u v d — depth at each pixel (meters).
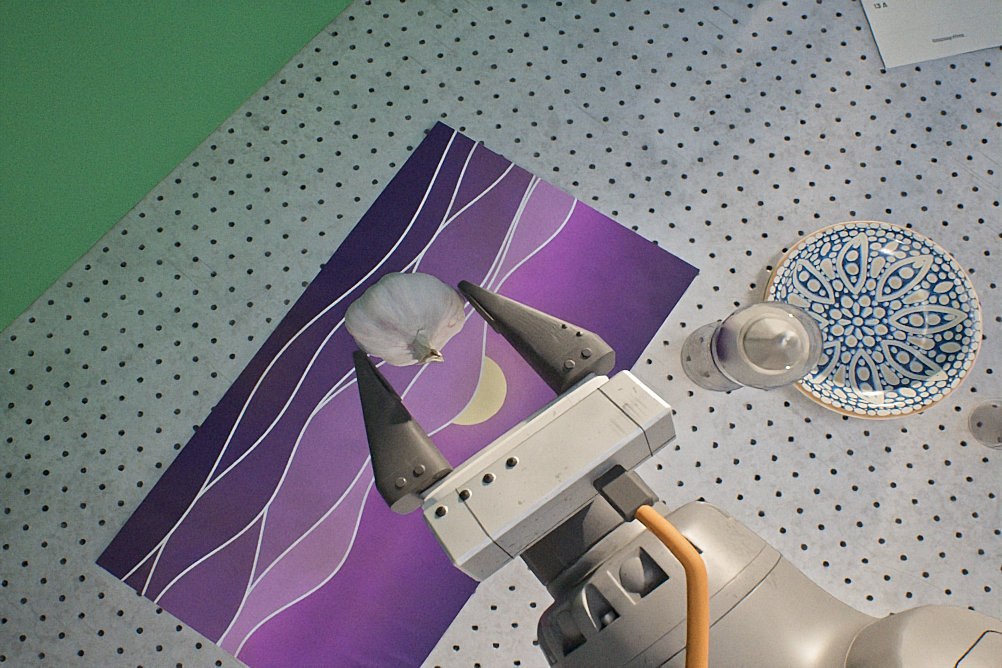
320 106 0.623
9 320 0.589
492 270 0.596
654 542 0.219
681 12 0.643
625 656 0.202
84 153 0.517
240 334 0.592
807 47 0.636
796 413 0.579
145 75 0.507
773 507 0.567
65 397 0.584
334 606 0.554
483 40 0.632
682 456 0.574
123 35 0.466
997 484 0.569
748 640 0.195
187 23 0.502
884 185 0.608
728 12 0.635
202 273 0.600
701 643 0.178
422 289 0.309
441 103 0.623
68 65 0.449
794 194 0.608
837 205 0.606
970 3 0.634
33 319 0.600
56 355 0.590
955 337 0.566
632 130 0.618
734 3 0.636
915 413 0.548
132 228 0.607
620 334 0.587
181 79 0.539
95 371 0.588
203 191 0.612
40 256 0.561
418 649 0.549
